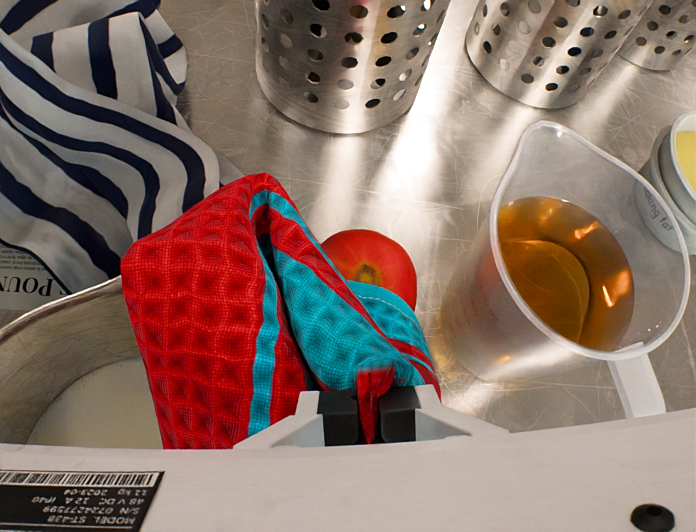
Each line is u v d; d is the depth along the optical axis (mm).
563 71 400
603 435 84
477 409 303
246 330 153
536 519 65
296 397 149
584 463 77
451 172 362
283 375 151
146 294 154
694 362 333
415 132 370
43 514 67
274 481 78
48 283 295
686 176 341
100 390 201
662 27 391
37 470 79
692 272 360
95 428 195
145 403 202
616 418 311
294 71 314
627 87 423
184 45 375
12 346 154
